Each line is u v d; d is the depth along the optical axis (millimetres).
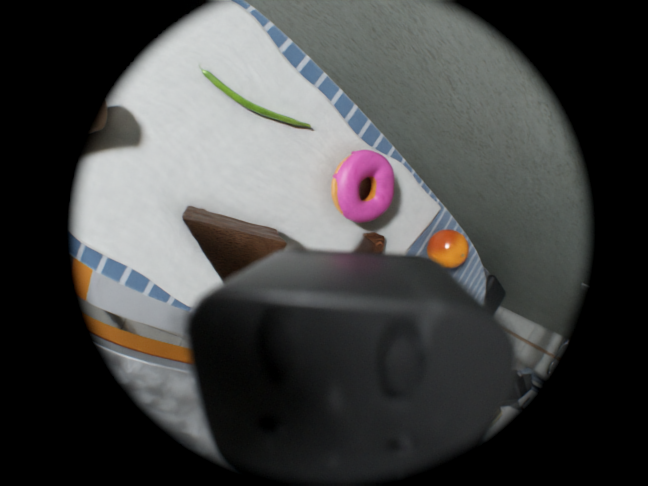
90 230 209
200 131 241
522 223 528
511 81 253
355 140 326
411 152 562
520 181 409
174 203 246
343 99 305
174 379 252
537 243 559
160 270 253
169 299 266
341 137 315
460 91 321
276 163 286
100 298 653
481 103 316
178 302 272
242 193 277
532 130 296
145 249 242
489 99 301
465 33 233
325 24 341
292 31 394
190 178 248
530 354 1328
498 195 496
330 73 458
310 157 303
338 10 302
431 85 344
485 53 242
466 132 391
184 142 236
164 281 258
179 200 248
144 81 202
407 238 417
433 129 438
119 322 955
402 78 366
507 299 1316
